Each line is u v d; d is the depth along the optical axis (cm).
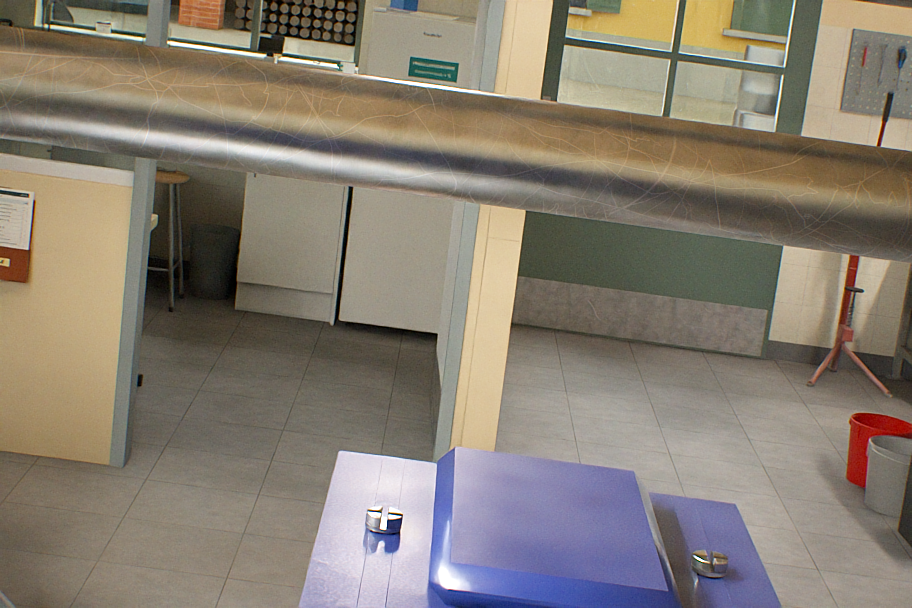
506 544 33.5
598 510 36.2
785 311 930.3
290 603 521.8
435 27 839.5
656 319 926.2
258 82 60.7
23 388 616.2
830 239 61.5
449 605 32.3
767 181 60.7
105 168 606.4
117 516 572.9
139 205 601.8
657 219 61.6
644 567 33.3
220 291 893.9
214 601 515.4
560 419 761.8
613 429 757.7
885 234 61.1
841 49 903.0
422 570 33.9
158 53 61.1
